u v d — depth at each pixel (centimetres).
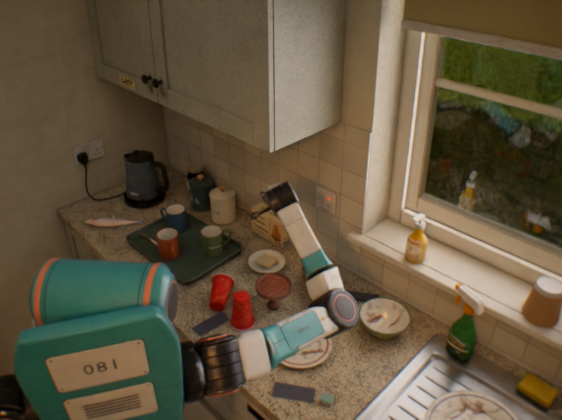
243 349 92.4
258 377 92.4
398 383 132.1
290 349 99.6
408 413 124.0
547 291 123.2
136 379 75.5
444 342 144.5
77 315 78.1
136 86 186.9
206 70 151.5
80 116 212.0
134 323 68.7
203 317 157.4
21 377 68.0
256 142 143.1
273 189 128.1
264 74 131.3
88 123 215.7
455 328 137.5
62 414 74.9
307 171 178.1
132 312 69.8
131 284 78.9
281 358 97.3
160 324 70.7
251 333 95.3
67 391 72.2
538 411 120.6
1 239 202.8
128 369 73.4
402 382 132.3
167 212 198.8
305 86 141.8
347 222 171.1
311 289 118.9
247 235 197.7
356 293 165.3
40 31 188.3
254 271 177.7
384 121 155.0
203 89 155.9
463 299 133.8
